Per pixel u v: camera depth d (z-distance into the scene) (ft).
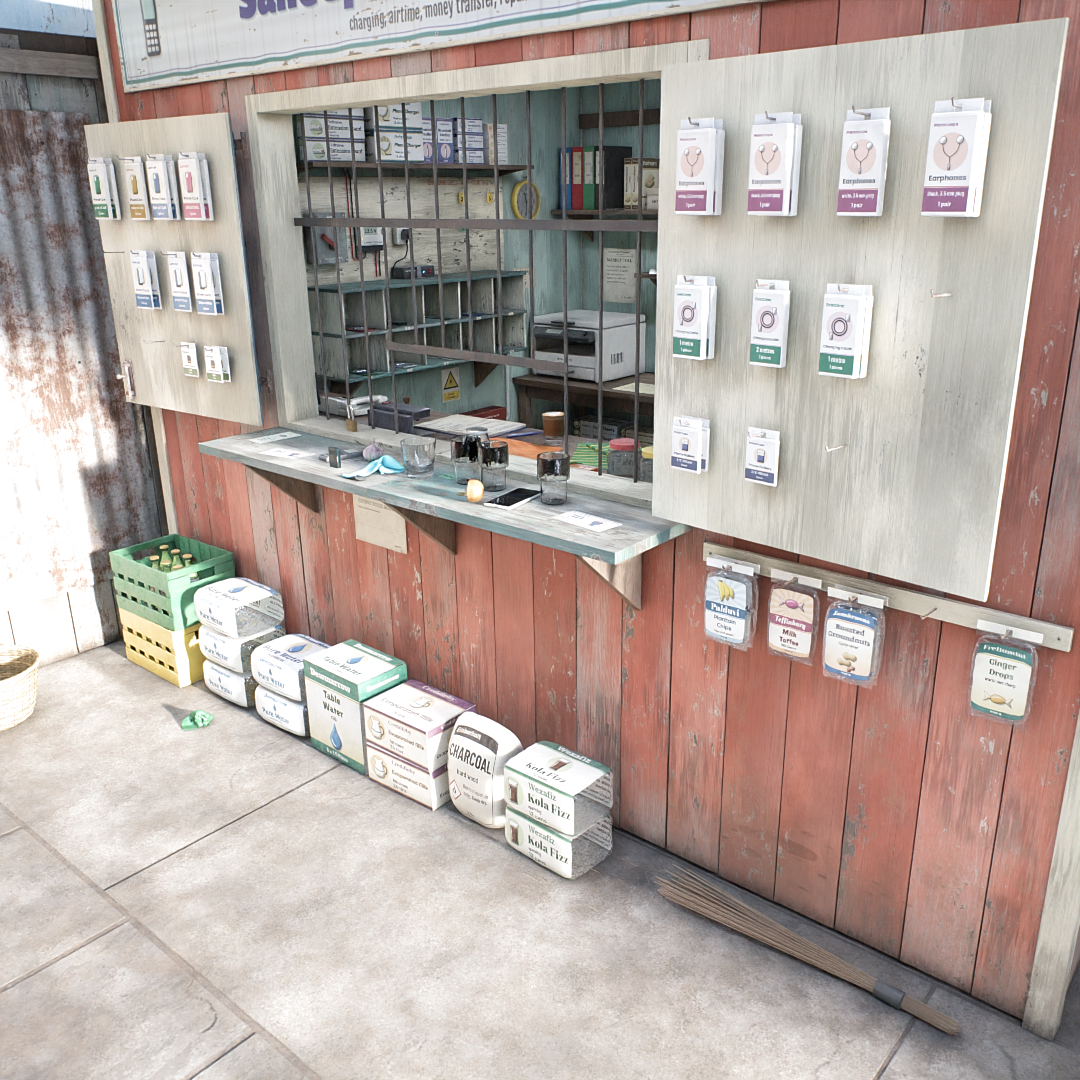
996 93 5.058
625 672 8.435
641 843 8.853
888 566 6.128
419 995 7.196
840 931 7.679
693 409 6.873
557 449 10.256
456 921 7.923
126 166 10.401
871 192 5.517
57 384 11.720
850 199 5.610
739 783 7.945
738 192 6.221
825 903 7.699
